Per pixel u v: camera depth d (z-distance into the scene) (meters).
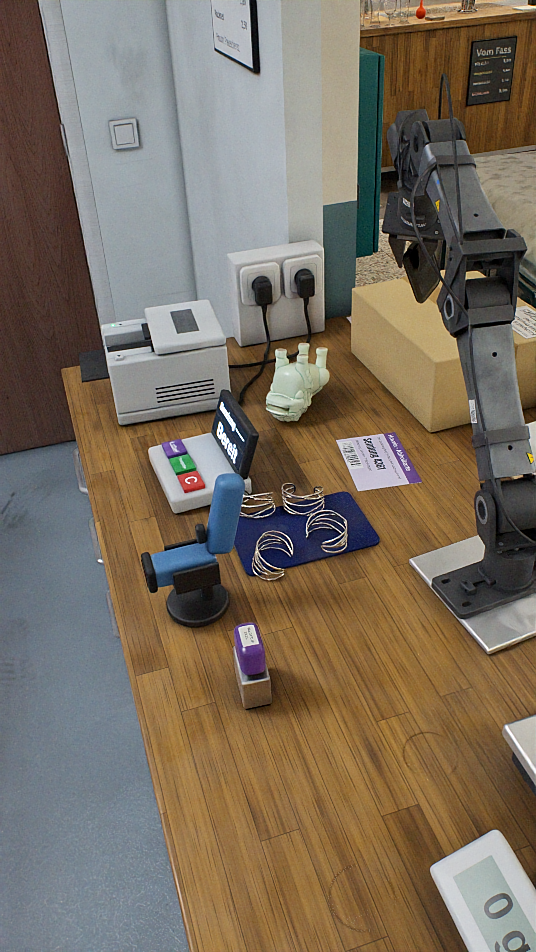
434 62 4.981
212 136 2.070
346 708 0.931
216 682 0.972
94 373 1.430
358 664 0.982
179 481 1.246
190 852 0.801
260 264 1.582
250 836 0.812
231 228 2.089
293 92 1.482
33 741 1.922
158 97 2.392
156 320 1.459
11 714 1.990
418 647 0.999
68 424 2.931
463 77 5.088
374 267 4.165
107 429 1.448
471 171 1.045
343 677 0.968
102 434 1.435
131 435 1.428
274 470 1.319
